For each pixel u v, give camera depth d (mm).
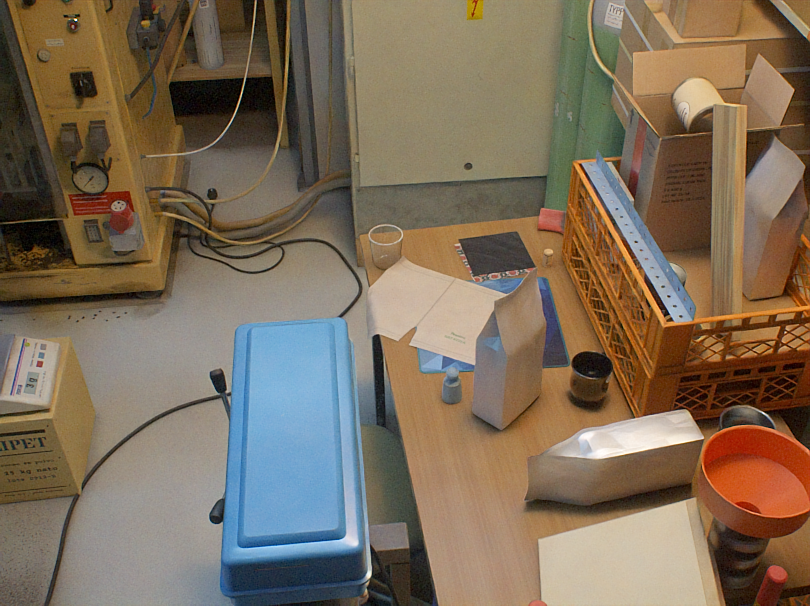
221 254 3657
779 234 1937
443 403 2041
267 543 1001
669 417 1804
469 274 2381
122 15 3138
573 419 2004
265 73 4079
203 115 4506
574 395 2023
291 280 3549
